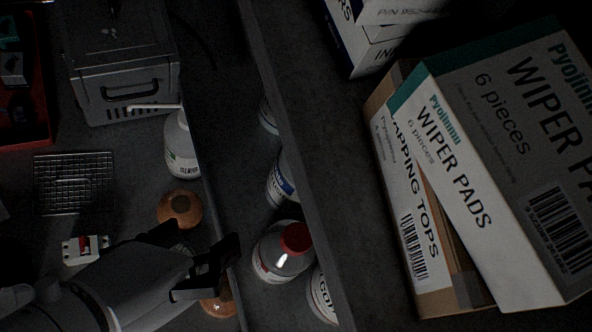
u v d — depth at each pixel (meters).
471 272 0.282
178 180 1.090
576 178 0.255
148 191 1.070
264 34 0.385
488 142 0.252
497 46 0.273
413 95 0.278
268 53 0.380
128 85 0.959
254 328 0.608
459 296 0.285
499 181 0.246
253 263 0.608
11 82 1.058
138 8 0.943
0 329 0.412
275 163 0.586
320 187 0.358
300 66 0.386
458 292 0.286
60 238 1.007
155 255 0.527
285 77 0.381
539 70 0.274
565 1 0.376
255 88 0.711
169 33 0.950
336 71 0.391
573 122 0.267
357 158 0.370
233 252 0.560
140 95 0.945
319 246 0.361
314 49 0.394
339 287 0.339
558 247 0.241
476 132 0.253
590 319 0.364
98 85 0.928
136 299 0.468
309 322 0.622
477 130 0.254
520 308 0.262
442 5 0.316
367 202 0.361
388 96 0.336
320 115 0.376
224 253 0.546
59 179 1.015
